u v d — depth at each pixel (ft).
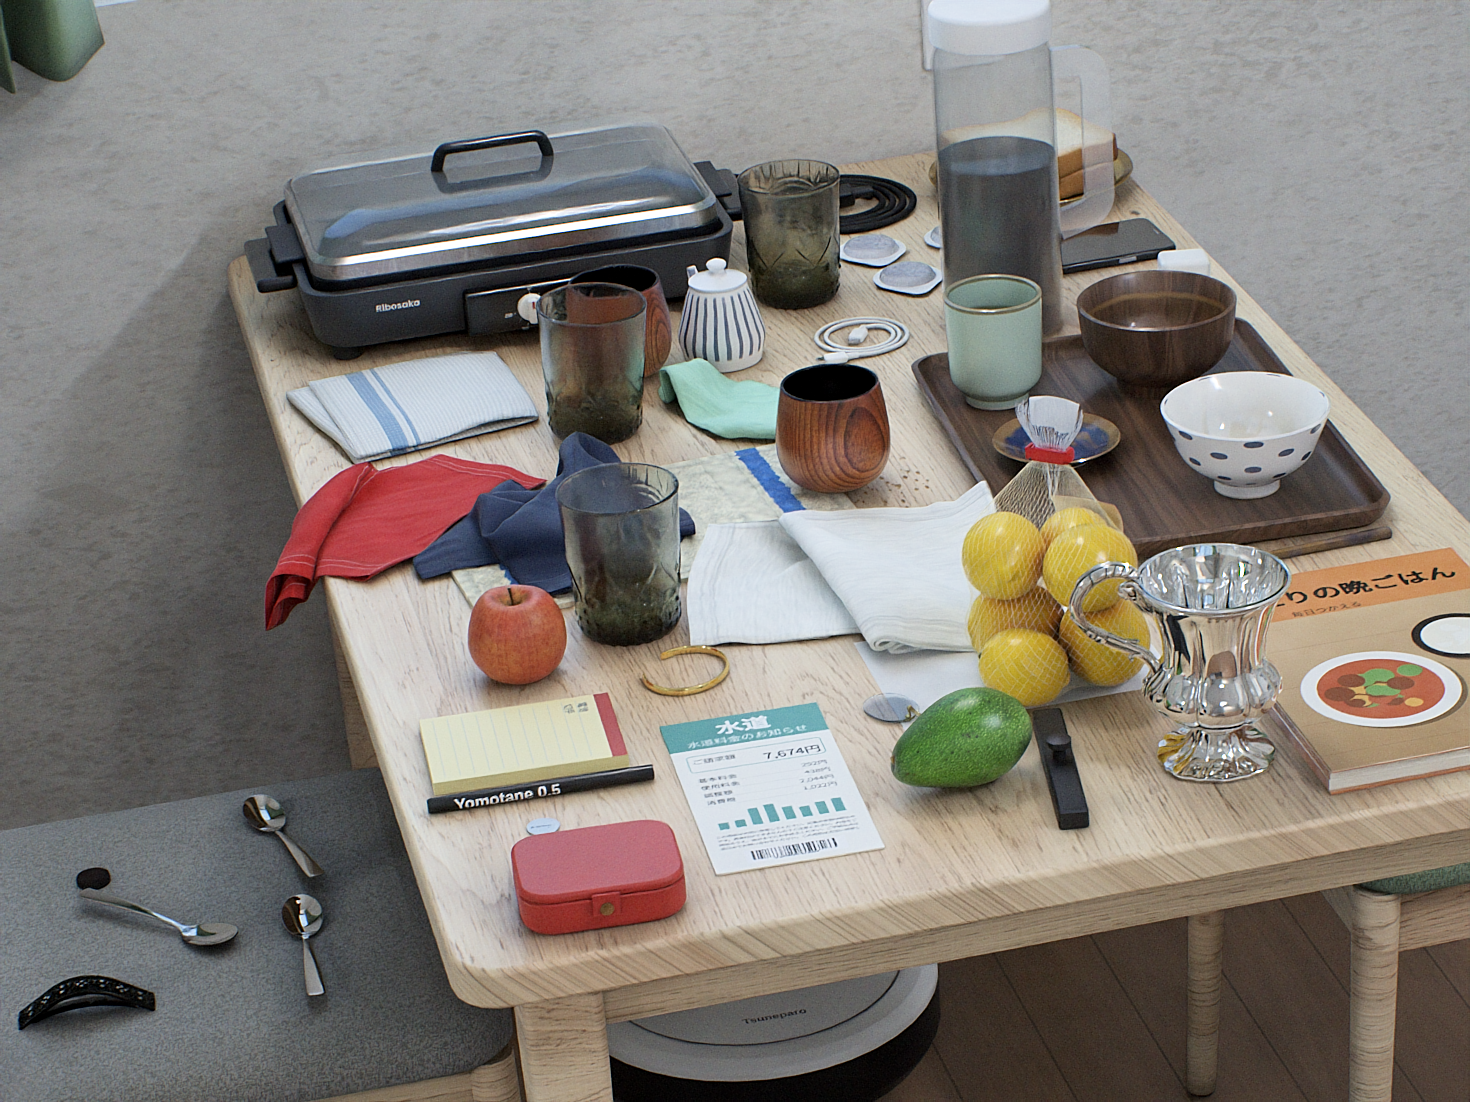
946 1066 10.924
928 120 10.869
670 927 7.233
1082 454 8.899
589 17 10.490
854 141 10.844
